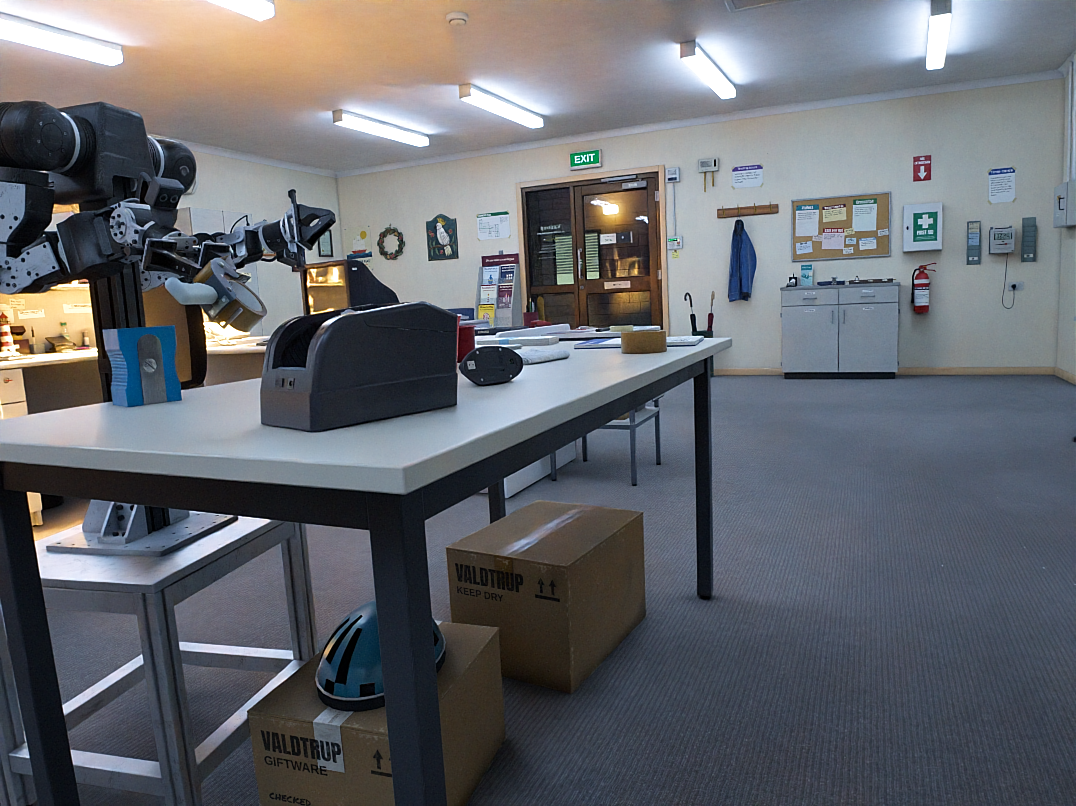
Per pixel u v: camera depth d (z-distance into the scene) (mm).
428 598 722
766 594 2087
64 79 5068
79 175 1192
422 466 620
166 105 5884
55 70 4872
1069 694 1480
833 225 6974
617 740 1432
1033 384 5862
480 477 834
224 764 1408
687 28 4815
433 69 5413
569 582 1585
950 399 5332
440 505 756
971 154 6419
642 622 1952
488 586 1686
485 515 3021
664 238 7660
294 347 866
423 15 4379
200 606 2202
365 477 613
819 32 4980
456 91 6013
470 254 8655
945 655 1678
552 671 1631
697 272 7591
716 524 2745
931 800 1202
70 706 1381
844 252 6968
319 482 635
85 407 1134
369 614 1244
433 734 732
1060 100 6079
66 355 3305
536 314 3857
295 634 1532
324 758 1124
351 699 1141
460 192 8589
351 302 3990
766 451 3938
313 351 786
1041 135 6176
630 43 5061
